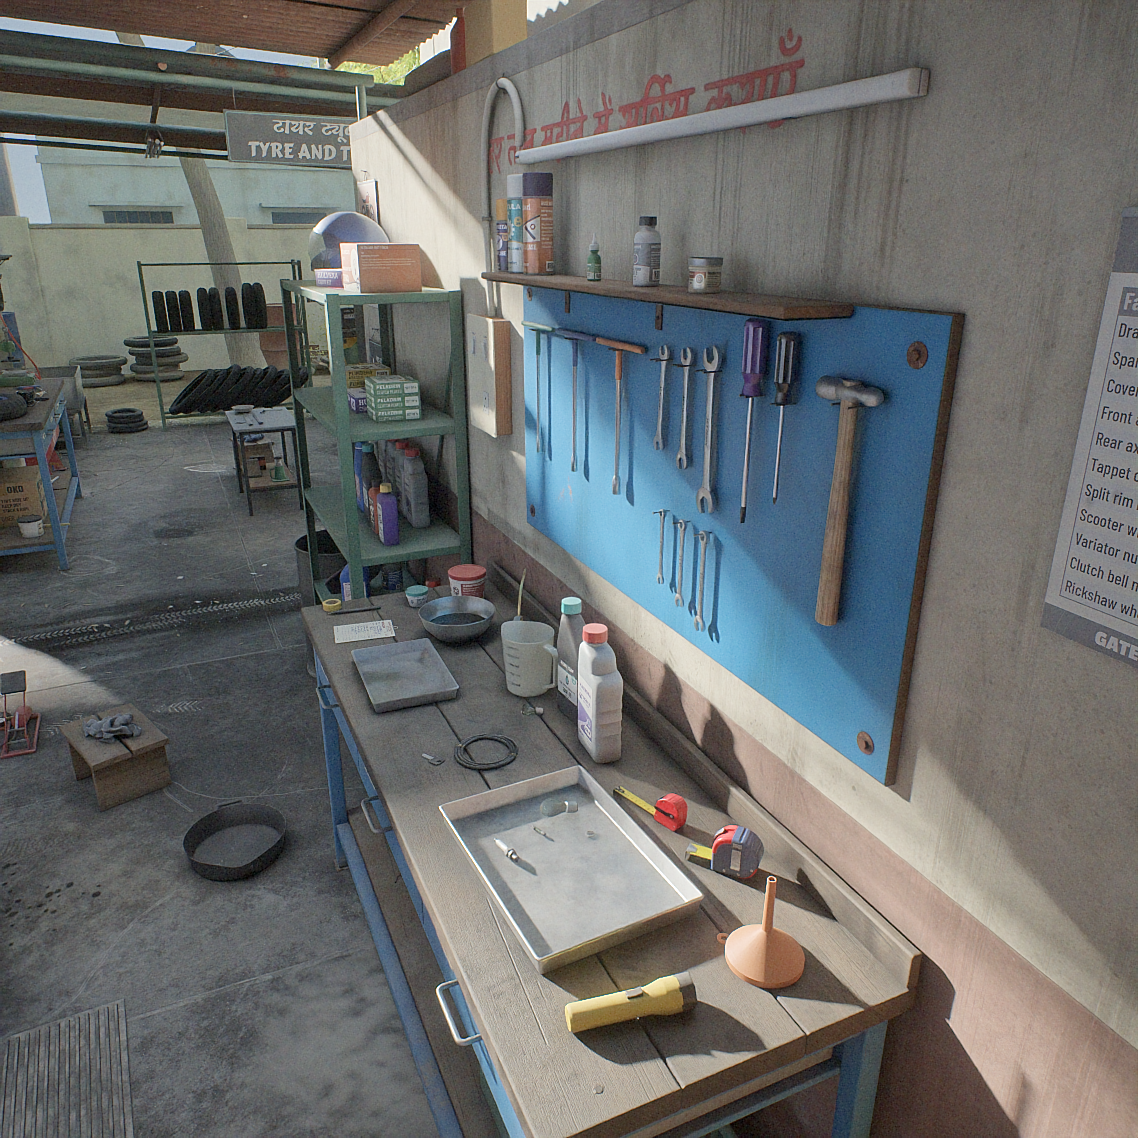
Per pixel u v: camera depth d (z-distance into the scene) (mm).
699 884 1416
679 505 1603
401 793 1646
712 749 1657
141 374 11443
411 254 2536
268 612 4549
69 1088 2011
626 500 1789
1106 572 886
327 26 2963
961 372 1022
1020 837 1041
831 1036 1177
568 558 2150
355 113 5779
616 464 1764
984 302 980
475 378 2431
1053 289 904
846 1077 1303
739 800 1540
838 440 1159
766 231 1301
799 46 1182
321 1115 1955
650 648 1826
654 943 1299
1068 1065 1025
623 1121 1054
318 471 7217
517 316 2223
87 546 5495
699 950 1286
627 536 1808
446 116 2488
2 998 2254
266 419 6157
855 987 1223
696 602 1598
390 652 2175
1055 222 891
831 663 1280
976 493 1027
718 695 1610
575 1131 1027
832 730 1299
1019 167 919
